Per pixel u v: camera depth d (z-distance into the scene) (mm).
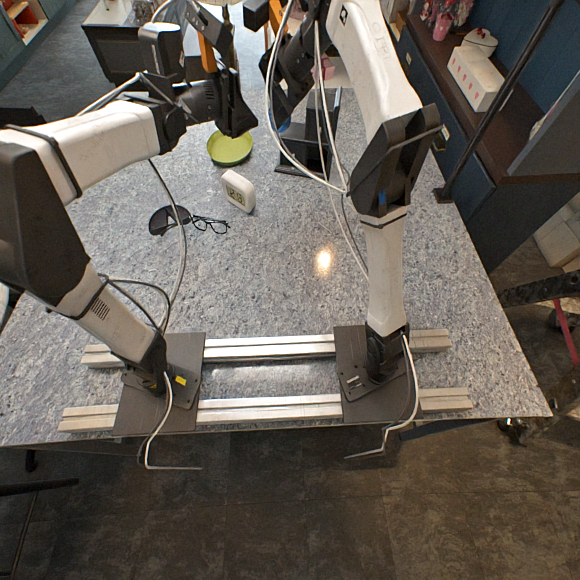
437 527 1164
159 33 376
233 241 838
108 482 1233
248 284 766
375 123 337
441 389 596
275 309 731
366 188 376
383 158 323
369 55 328
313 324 711
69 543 1140
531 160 801
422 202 920
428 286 766
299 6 1264
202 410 581
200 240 839
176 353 625
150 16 2411
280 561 1109
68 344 683
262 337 652
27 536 1152
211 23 401
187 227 864
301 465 1264
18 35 2873
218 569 1098
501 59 1175
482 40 1173
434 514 1184
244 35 3420
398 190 385
